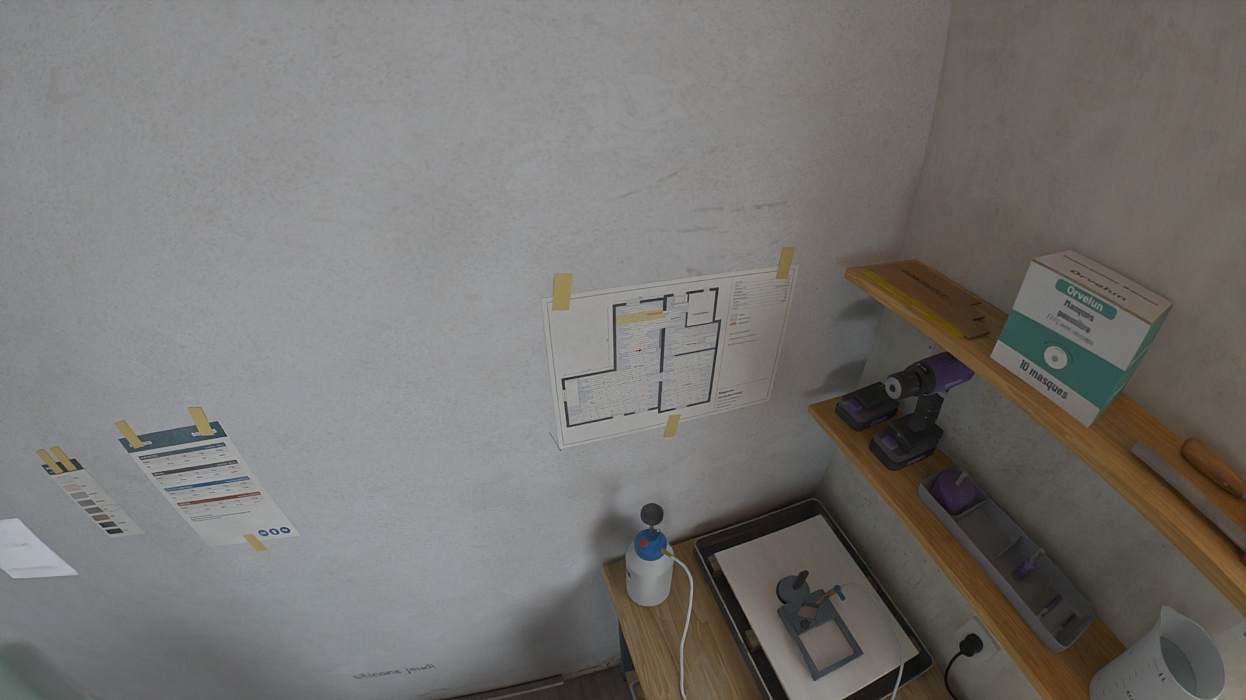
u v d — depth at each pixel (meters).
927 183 0.685
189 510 0.600
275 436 0.590
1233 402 0.284
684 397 0.803
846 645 0.774
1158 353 0.371
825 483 1.139
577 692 1.429
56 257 0.342
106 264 0.378
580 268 0.608
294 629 0.868
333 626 0.899
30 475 0.445
